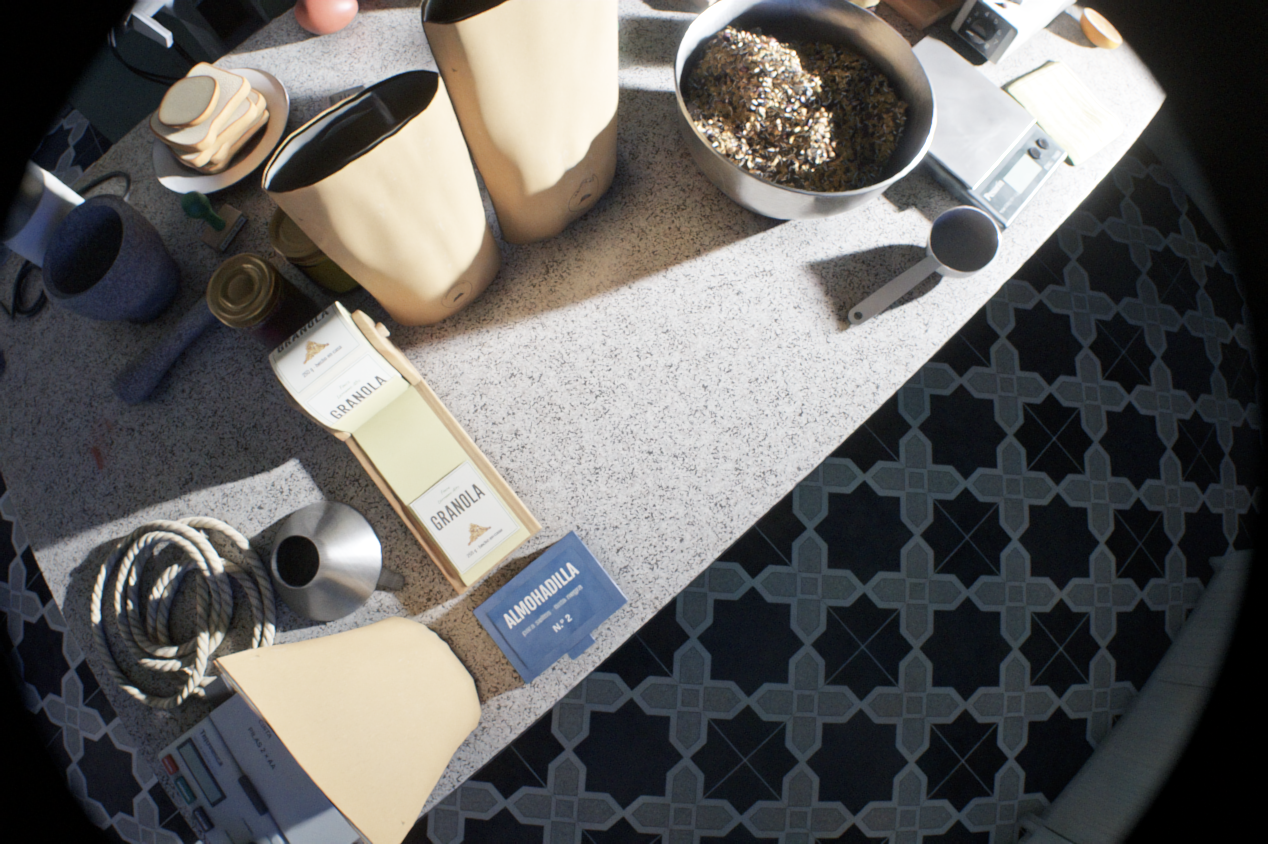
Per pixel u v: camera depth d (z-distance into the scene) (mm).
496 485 544
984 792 1310
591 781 1323
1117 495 1454
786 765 1330
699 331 586
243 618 530
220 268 497
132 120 1541
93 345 584
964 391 1508
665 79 646
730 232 608
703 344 584
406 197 415
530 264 600
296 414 569
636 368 579
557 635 514
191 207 538
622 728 1347
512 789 1318
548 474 557
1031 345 1536
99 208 513
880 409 1498
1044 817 1278
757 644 1385
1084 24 651
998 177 599
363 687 368
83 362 580
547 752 1336
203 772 459
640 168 622
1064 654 1374
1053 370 1522
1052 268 1583
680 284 596
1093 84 661
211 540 544
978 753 1330
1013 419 1494
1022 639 1383
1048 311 1556
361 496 553
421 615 532
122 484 554
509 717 515
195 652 512
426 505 538
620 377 577
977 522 1441
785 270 600
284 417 568
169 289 582
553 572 525
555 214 563
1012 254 606
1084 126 636
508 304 591
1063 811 1178
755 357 581
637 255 602
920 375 1516
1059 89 648
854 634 1389
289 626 529
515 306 591
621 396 573
